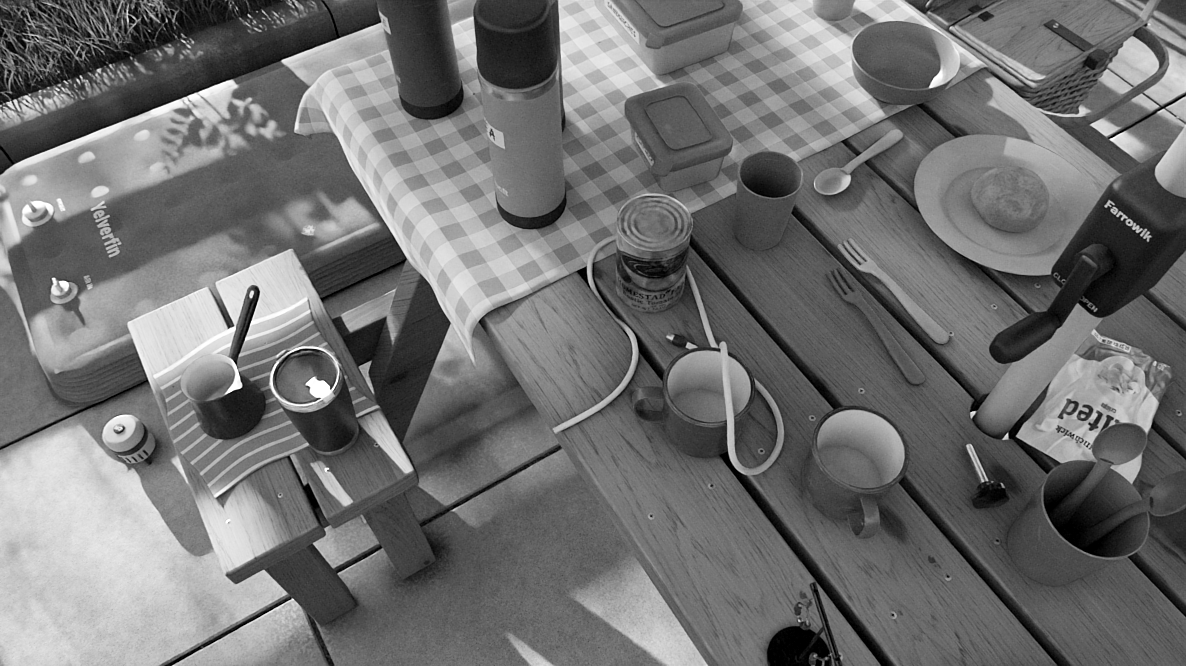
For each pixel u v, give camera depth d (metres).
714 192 1.092
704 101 1.090
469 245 1.044
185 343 1.335
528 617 1.546
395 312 1.382
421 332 1.416
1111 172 1.108
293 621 1.545
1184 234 0.612
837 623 0.799
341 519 1.199
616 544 1.619
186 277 1.843
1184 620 0.795
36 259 1.876
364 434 1.246
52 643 1.524
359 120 1.165
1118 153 1.541
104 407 1.789
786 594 0.814
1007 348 0.676
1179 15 2.470
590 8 1.299
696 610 0.807
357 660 1.507
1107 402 0.876
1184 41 2.406
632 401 0.868
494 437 1.744
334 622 1.543
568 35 1.265
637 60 1.233
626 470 0.886
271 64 2.230
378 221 1.928
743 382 0.874
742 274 1.022
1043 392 0.931
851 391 0.934
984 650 0.783
